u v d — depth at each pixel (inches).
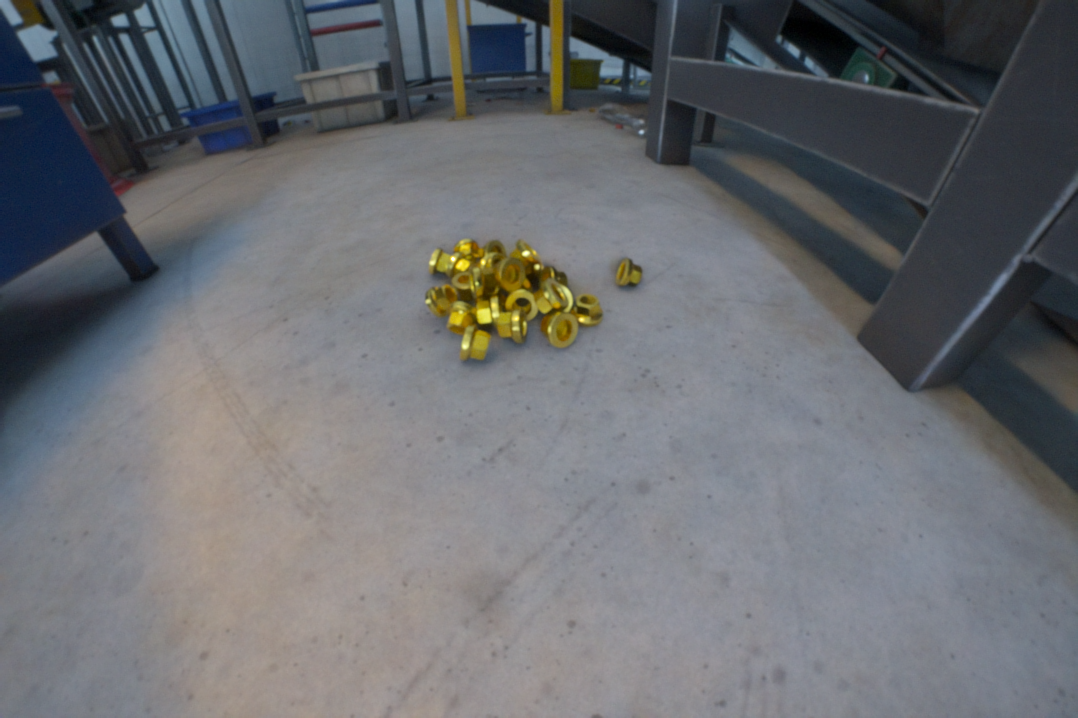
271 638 7.38
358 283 20.15
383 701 6.63
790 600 8.10
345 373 14.84
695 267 21.01
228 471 11.00
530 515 10.49
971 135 9.48
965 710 5.56
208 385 14.10
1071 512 8.53
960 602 7.29
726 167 38.32
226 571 8.49
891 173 12.90
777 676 6.80
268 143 61.95
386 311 18.07
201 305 19.06
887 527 9.22
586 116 61.58
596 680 7.11
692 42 29.34
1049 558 7.64
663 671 7.17
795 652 7.14
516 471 11.63
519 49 93.67
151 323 17.77
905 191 12.42
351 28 94.38
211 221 30.47
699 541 9.64
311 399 13.71
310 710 6.32
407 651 7.51
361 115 65.00
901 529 9.11
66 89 36.89
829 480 10.69
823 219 28.02
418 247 23.15
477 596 8.66
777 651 7.22
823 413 12.84
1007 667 5.98
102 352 15.75
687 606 8.30
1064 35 6.47
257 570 8.64
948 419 12.09
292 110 58.57
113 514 9.29
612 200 28.75
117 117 51.31
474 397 13.97
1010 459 10.39
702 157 41.13
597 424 13.00
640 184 32.02
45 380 13.97
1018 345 15.44
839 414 12.74
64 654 6.22
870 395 13.36
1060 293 19.94
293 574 8.69
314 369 14.99
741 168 38.50
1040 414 11.81
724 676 6.95
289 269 21.85
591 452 12.14
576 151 40.94
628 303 18.31
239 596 8.04
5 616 6.55
